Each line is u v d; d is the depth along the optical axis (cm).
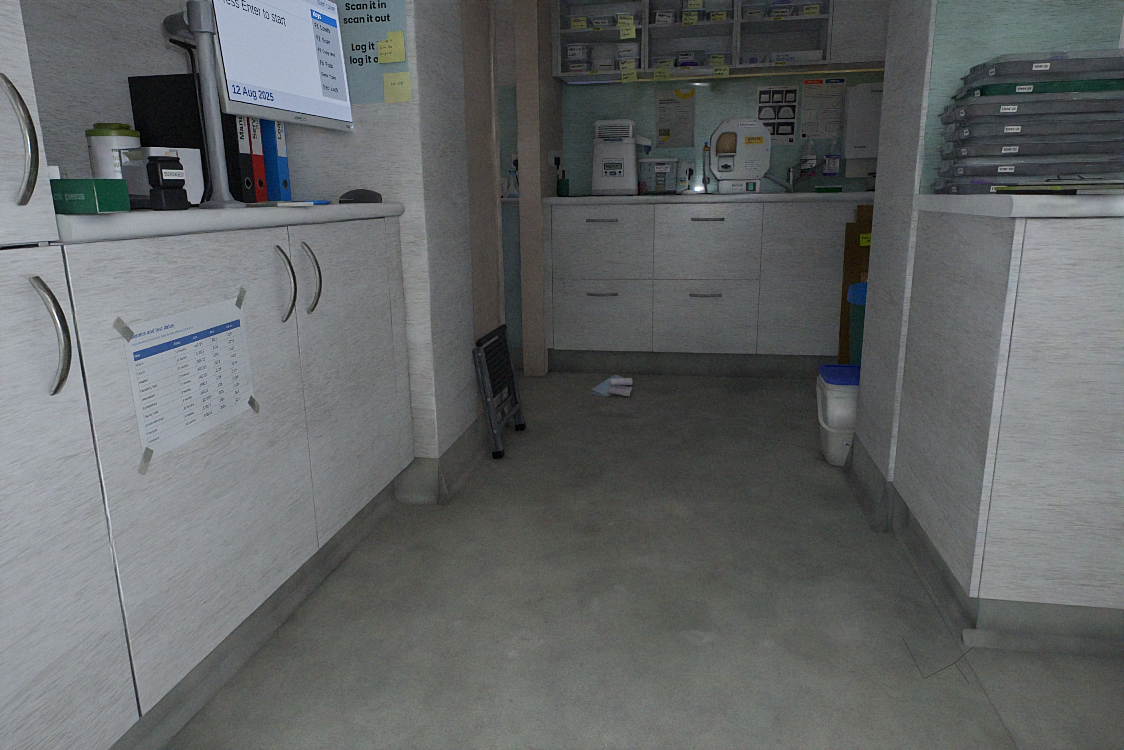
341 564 186.8
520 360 391.1
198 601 126.0
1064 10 166.7
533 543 196.3
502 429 290.6
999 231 133.2
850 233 332.9
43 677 95.9
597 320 370.1
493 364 262.1
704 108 394.0
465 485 236.4
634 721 129.6
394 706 134.4
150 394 113.3
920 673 141.1
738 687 138.0
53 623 97.2
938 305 165.3
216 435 129.6
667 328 364.5
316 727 129.4
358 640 154.6
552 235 364.5
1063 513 136.2
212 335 127.5
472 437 254.9
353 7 196.0
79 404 100.4
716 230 349.7
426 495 224.8
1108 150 149.5
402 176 204.1
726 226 348.4
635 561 185.8
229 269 132.0
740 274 352.2
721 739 125.0
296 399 155.6
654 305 363.1
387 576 180.5
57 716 98.2
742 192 352.2
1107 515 134.9
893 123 202.1
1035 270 127.9
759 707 132.6
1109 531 135.5
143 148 147.8
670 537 198.4
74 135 171.3
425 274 209.3
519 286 373.9
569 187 416.4
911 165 184.1
